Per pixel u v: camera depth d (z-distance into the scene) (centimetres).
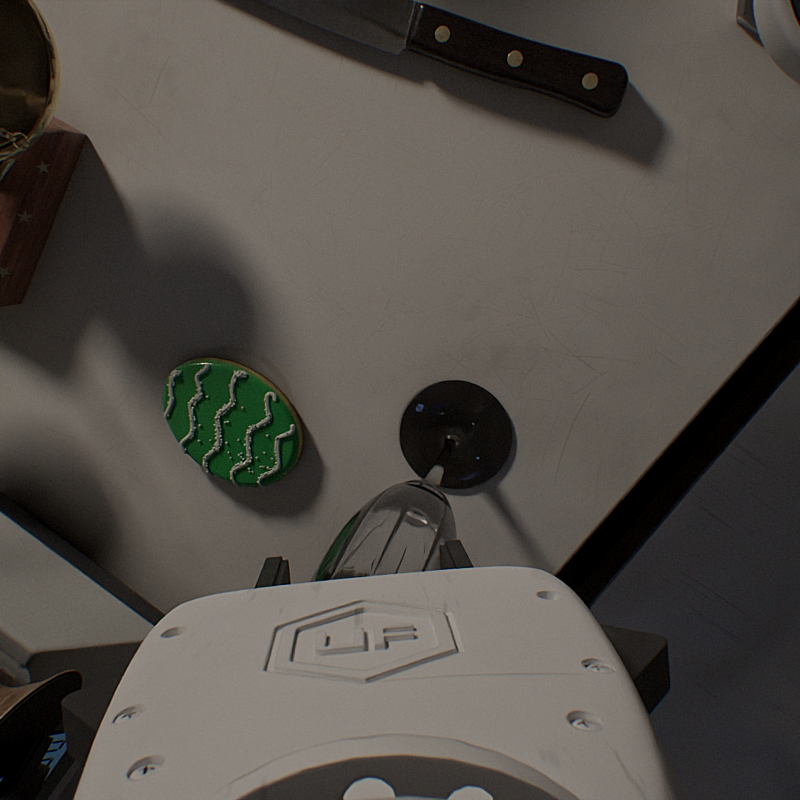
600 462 48.3
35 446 55.3
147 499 54.6
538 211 46.0
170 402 51.1
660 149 44.1
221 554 54.4
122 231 50.9
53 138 47.6
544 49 42.5
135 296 51.7
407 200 47.2
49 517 56.3
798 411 52.3
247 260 49.8
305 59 46.7
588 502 48.9
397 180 47.1
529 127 45.1
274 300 50.0
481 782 9.8
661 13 42.8
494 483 49.8
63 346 53.3
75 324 52.9
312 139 47.5
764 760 57.6
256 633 16.6
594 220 45.5
